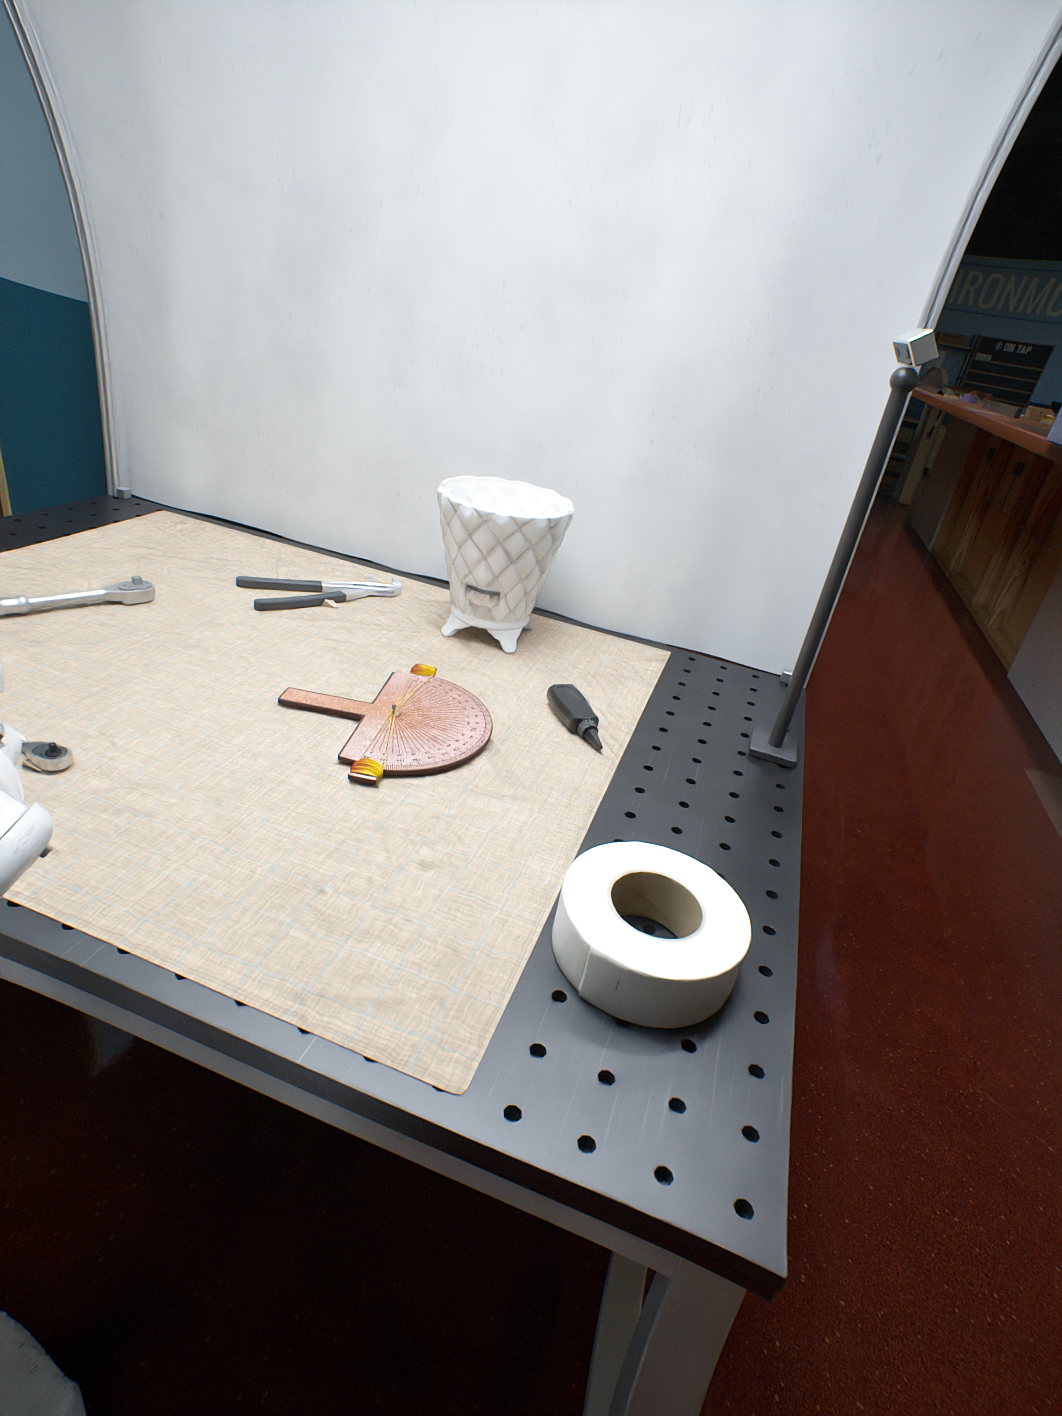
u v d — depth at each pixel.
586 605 1.286
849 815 2.333
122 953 0.574
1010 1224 1.303
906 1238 1.241
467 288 1.151
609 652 1.202
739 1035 0.592
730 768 0.948
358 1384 0.981
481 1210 1.162
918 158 0.934
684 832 0.813
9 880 0.296
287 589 1.200
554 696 0.984
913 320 0.995
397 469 1.300
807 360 1.052
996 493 4.960
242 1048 0.523
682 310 1.068
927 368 11.634
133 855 0.650
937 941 1.886
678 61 0.967
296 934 0.605
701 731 1.021
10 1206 1.096
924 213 0.951
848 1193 1.283
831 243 0.987
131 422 1.436
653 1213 0.462
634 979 0.565
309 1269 1.062
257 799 0.743
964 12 0.893
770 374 1.070
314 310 1.235
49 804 0.687
